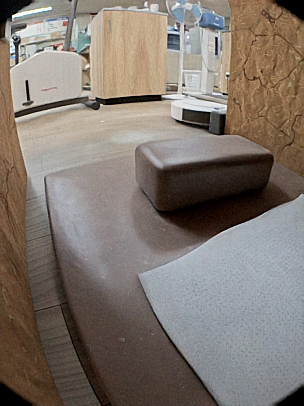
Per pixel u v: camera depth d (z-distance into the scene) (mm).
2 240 190
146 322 191
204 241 290
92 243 283
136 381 136
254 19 416
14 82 1030
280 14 328
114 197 379
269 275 229
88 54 3220
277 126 545
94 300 209
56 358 163
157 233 303
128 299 214
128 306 206
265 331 168
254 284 221
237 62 574
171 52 3143
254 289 215
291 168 547
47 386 114
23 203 369
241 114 659
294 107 464
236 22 481
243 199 377
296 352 137
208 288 221
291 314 178
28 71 1041
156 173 299
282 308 187
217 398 114
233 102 670
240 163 332
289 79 436
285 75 442
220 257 259
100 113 1177
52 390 117
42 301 223
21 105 1154
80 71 1235
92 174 452
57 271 266
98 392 137
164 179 296
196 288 222
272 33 397
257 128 620
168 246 282
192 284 226
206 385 127
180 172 296
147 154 331
